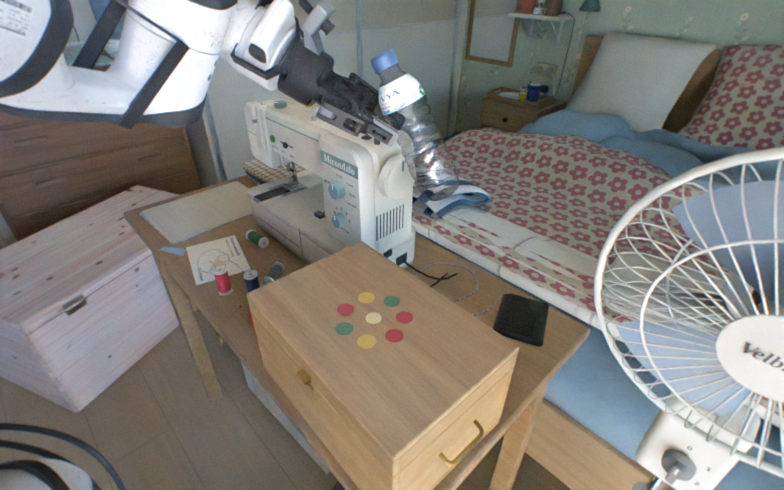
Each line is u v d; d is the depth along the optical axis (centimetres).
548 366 64.8
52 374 127.0
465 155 177.8
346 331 50.0
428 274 83.9
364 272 59.7
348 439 45.2
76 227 158.5
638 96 206.7
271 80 53.9
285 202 89.5
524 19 267.6
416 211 123.5
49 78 31.1
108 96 39.4
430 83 305.7
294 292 55.8
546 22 258.5
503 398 53.1
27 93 30.7
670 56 200.9
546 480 122.0
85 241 150.6
